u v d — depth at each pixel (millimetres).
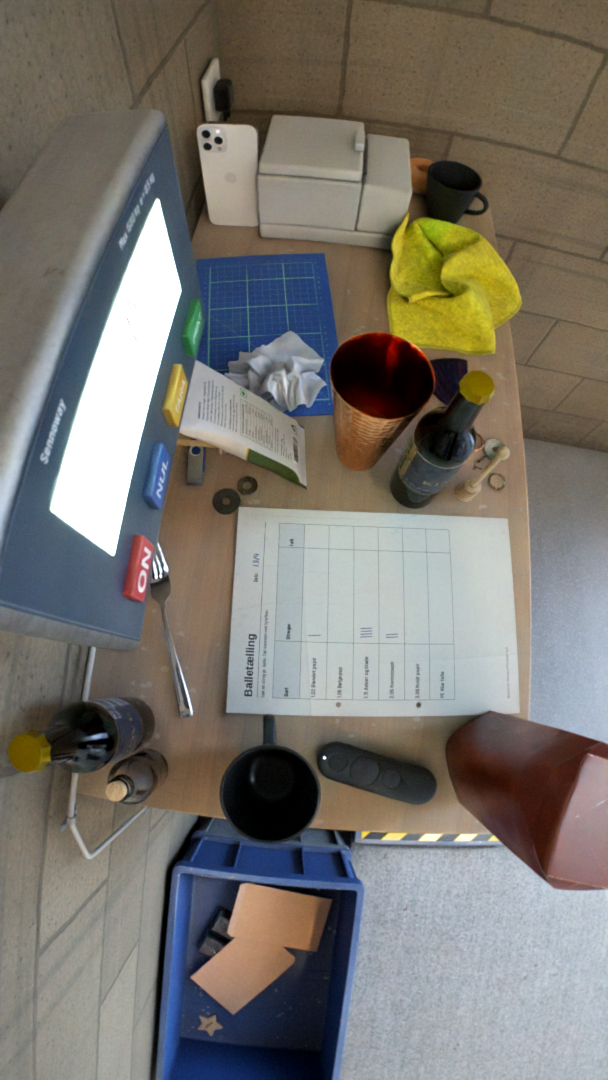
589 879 214
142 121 181
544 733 311
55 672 385
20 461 136
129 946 606
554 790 241
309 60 562
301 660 454
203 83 496
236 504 496
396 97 606
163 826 816
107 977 504
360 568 481
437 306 558
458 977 1083
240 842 1024
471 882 1167
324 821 414
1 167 217
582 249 826
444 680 451
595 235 785
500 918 1133
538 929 1121
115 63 298
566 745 272
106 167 170
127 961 594
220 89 521
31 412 139
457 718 442
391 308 576
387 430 389
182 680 443
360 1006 1058
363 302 580
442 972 1088
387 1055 1009
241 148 495
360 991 1072
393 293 584
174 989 818
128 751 364
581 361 1165
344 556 484
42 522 152
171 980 785
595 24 427
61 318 148
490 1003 1054
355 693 447
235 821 351
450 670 453
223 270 588
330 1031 823
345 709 442
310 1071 807
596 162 638
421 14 473
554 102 559
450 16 468
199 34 453
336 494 504
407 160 529
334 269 596
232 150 499
